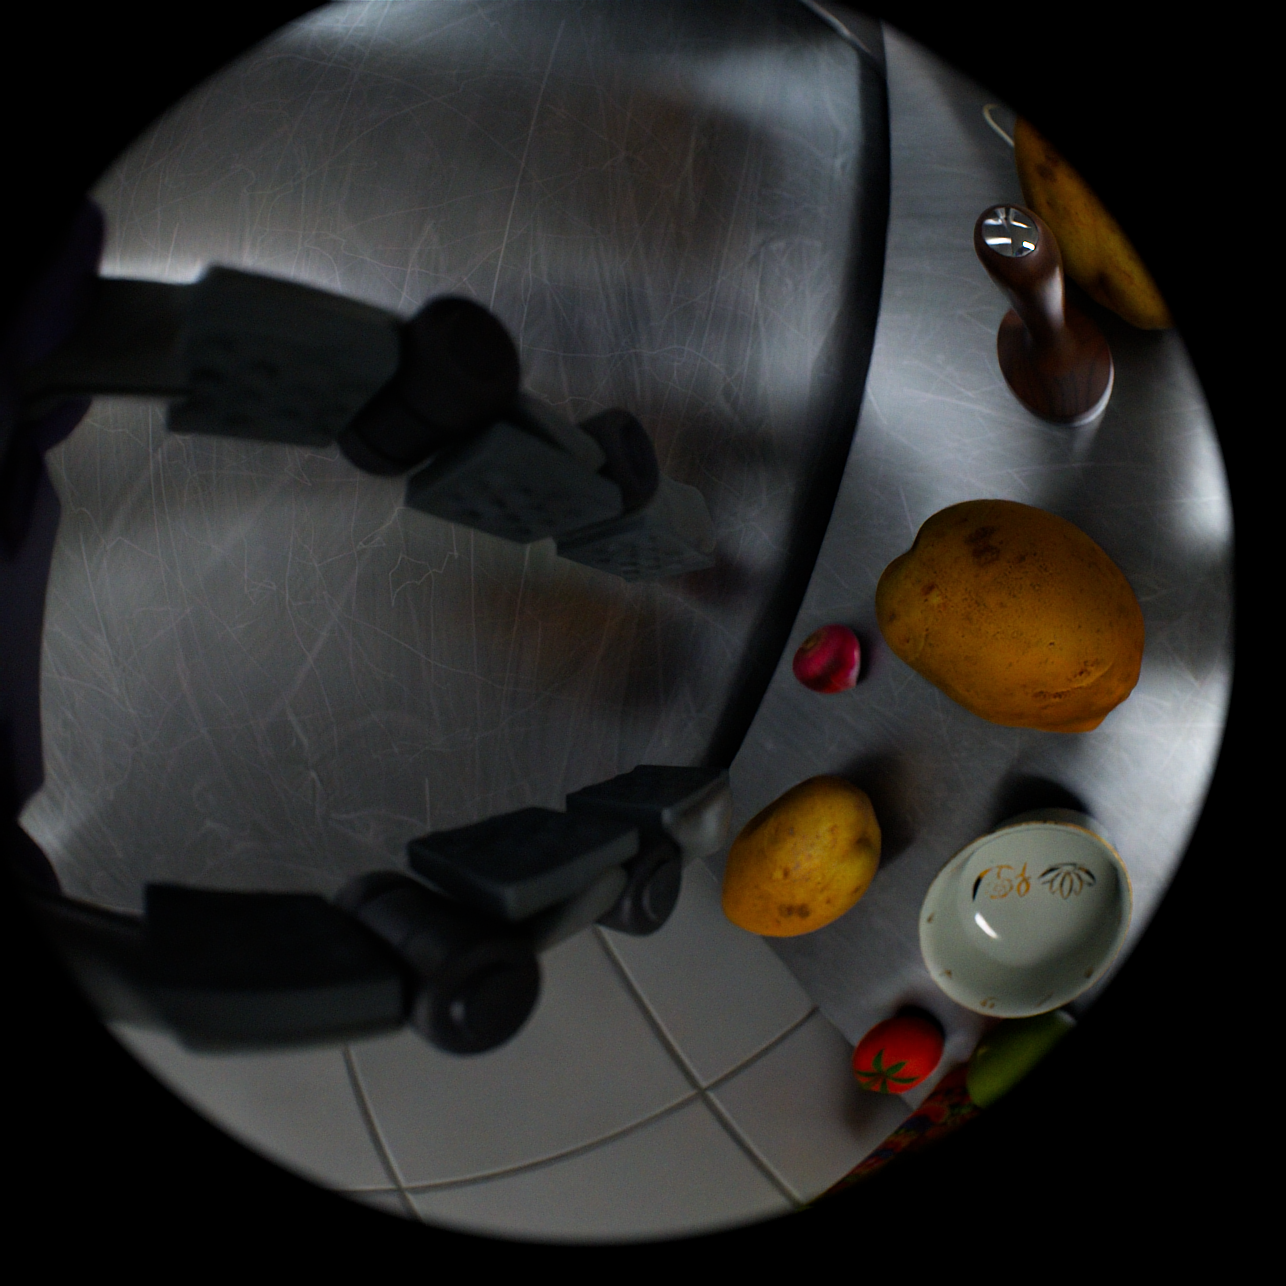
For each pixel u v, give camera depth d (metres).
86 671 0.098
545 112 0.091
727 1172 0.095
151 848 0.137
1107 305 0.057
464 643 0.176
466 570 0.163
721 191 0.129
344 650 0.154
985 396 0.135
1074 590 0.076
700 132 0.111
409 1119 0.117
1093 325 0.070
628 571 0.076
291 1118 0.085
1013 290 0.063
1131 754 0.075
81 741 0.102
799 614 0.249
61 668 0.090
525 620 0.185
